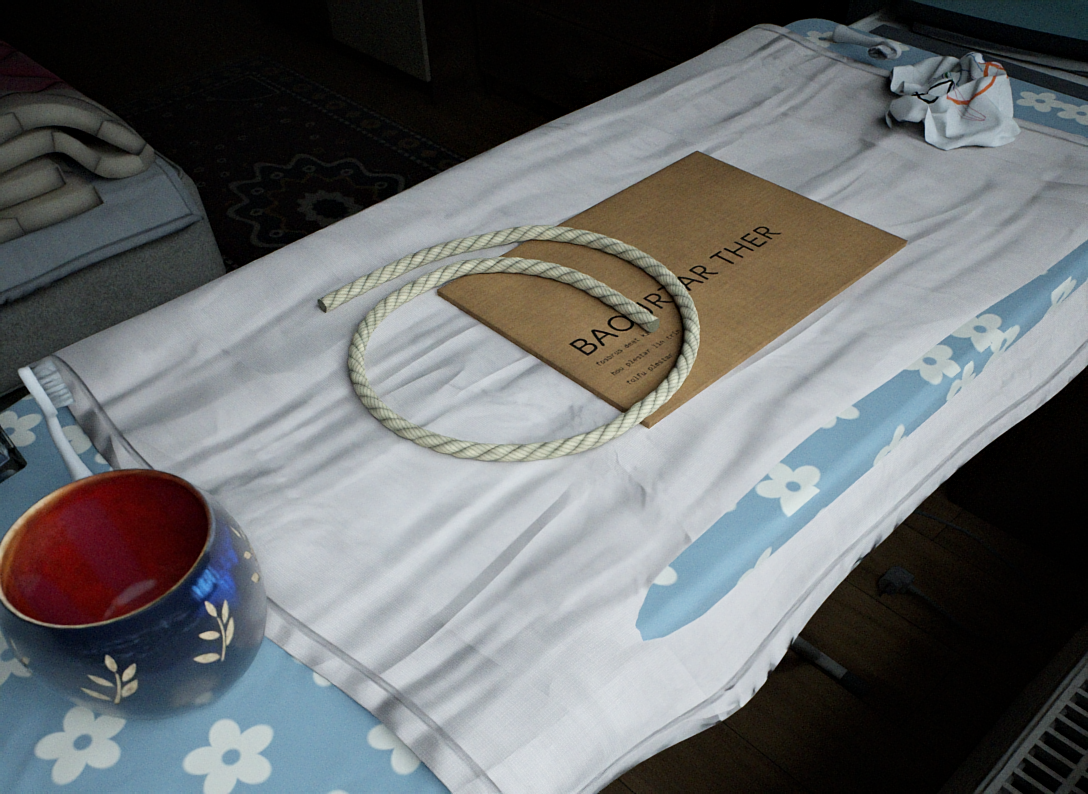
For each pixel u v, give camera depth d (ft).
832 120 2.131
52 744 1.134
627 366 1.551
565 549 1.304
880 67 2.314
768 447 1.429
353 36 8.837
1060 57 2.367
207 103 8.730
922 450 1.605
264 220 7.338
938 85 2.067
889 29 2.571
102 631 0.933
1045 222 1.805
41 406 1.236
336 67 9.243
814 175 1.972
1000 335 1.621
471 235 1.846
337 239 1.798
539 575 1.270
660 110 2.146
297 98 8.748
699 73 2.248
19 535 1.031
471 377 1.565
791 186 1.945
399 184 7.651
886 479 1.551
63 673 0.970
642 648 1.214
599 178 1.979
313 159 7.965
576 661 1.161
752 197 1.892
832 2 7.157
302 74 9.143
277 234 7.204
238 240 7.157
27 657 0.974
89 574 1.172
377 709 1.131
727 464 1.403
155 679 0.993
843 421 1.475
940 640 4.637
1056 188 1.889
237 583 1.041
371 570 1.294
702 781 4.176
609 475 1.405
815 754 4.249
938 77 2.116
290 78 9.045
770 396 1.505
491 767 1.080
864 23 2.620
